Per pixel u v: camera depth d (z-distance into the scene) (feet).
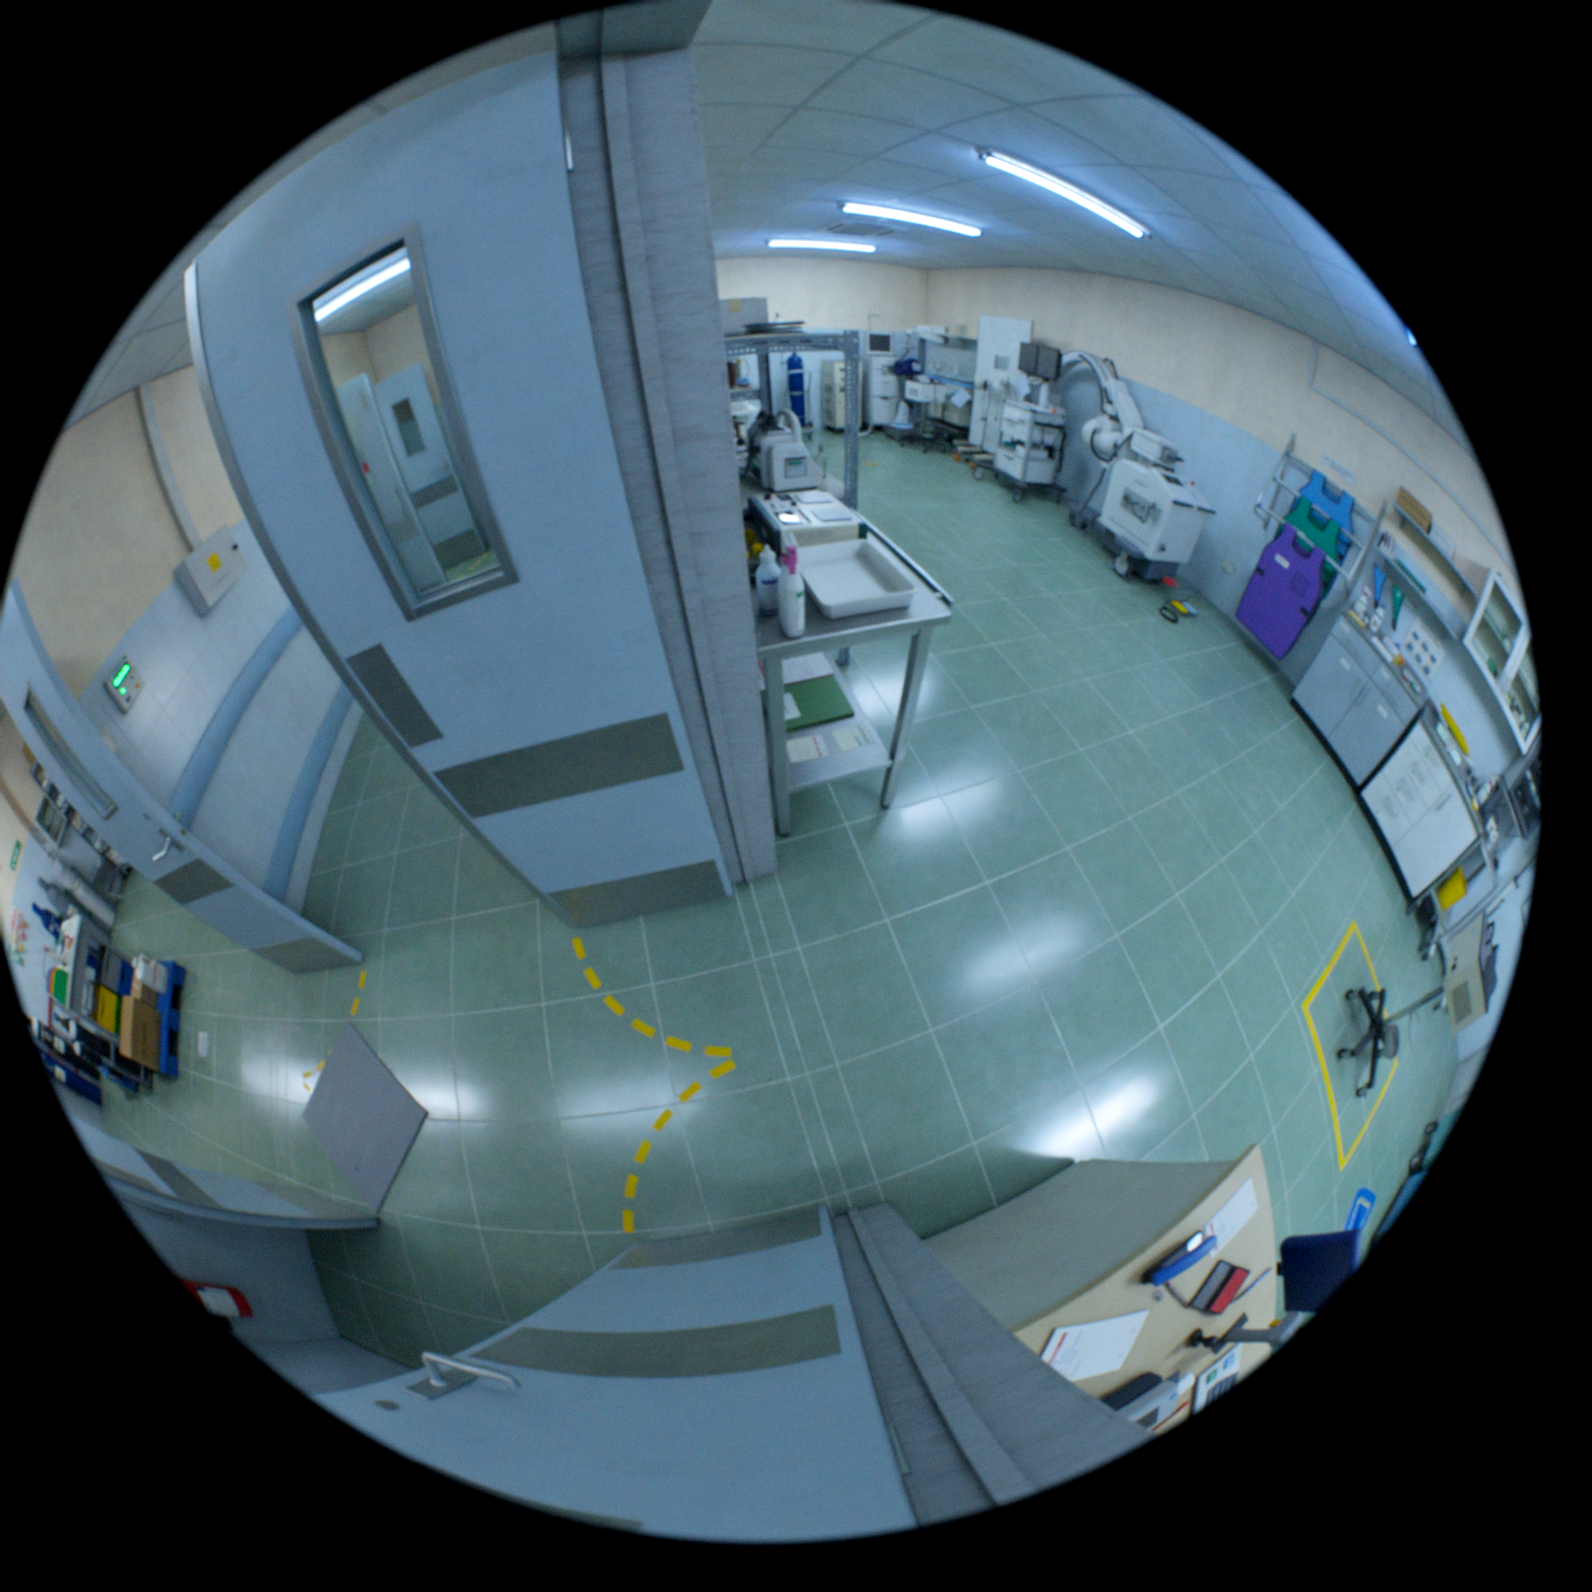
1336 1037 2.376
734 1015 4.398
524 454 1.562
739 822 4.308
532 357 1.248
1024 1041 3.883
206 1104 2.441
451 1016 4.342
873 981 4.512
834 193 4.879
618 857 4.078
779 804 5.089
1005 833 5.441
